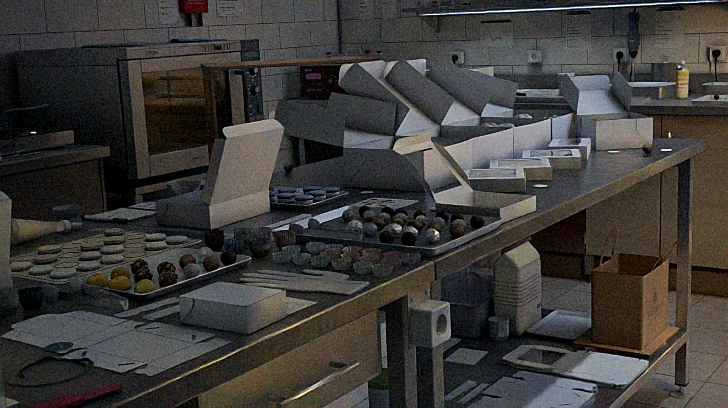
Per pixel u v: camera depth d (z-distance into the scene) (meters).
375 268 1.711
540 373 2.992
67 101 4.017
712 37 4.883
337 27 6.163
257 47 4.398
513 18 5.479
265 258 1.856
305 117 2.659
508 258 3.295
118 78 3.818
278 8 5.670
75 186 3.747
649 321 3.154
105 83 3.864
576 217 4.761
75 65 3.948
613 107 3.294
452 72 3.254
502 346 3.251
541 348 3.166
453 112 3.158
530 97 4.800
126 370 1.275
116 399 1.179
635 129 3.073
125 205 4.275
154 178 4.108
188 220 2.171
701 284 4.539
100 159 3.836
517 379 2.888
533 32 5.426
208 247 1.837
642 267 3.334
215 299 1.434
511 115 3.438
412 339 1.724
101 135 3.935
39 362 1.325
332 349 1.581
